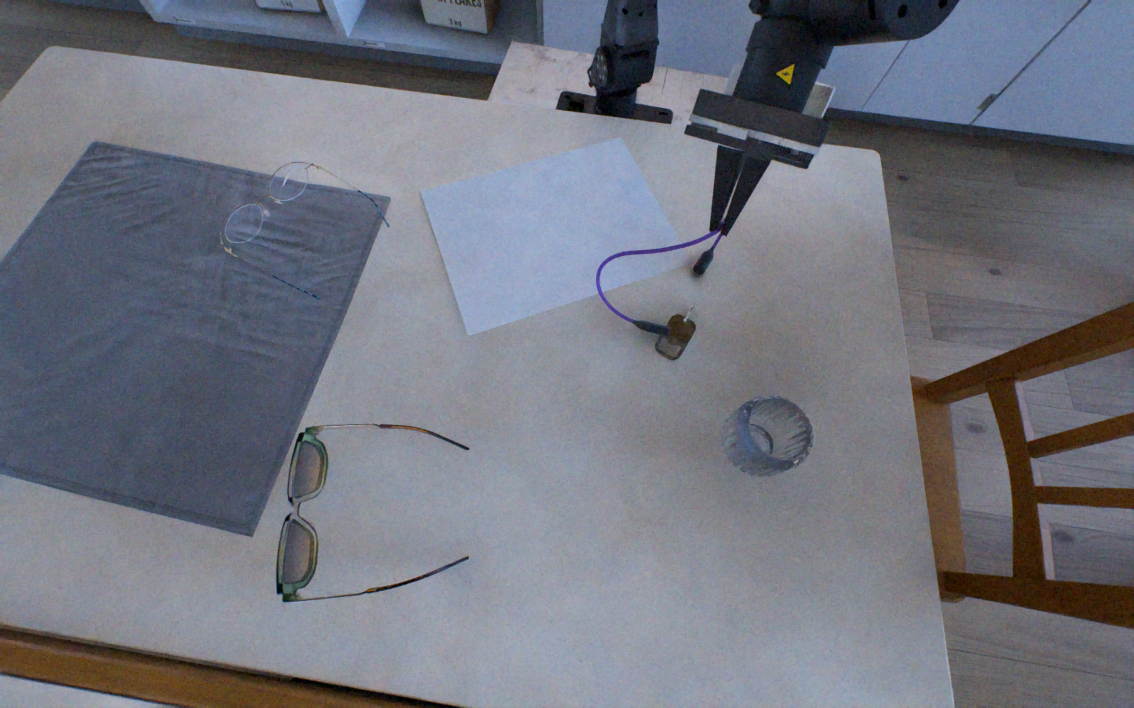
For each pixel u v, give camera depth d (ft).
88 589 1.394
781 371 1.699
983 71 4.646
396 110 2.149
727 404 1.648
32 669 1.282
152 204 1.922
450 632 1.370
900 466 1.577
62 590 1.392
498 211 1.943
